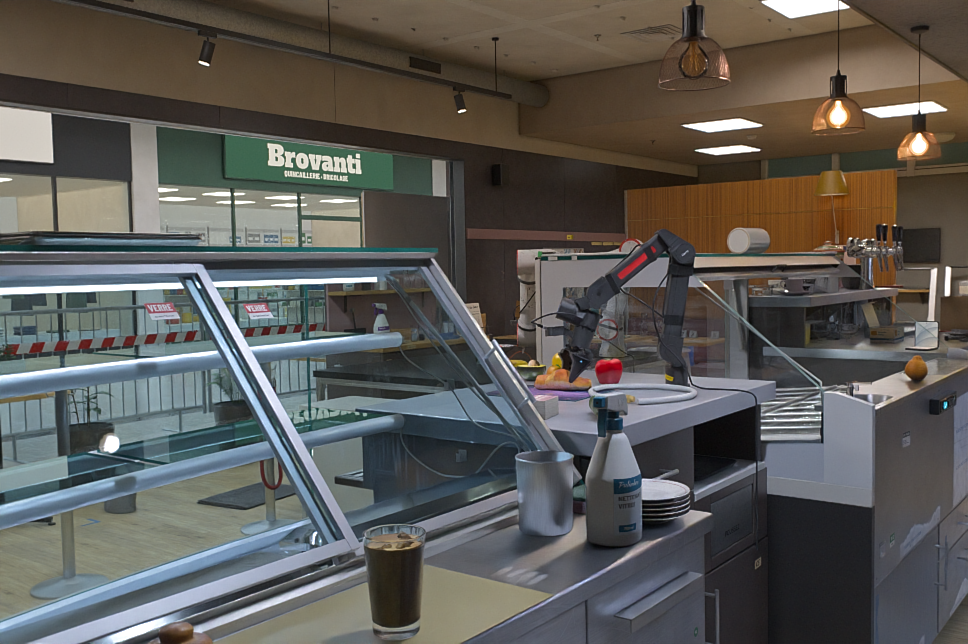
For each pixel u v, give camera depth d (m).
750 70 8.388
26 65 5.820
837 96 3.930
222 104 6.975
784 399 3.807
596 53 8.594
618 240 11.632
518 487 1.642
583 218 11.009
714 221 8.652
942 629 3.481
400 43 8.068
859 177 7.851
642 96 9.049
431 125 8.839
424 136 8.777
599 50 8.475
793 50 8.146
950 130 10.278
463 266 9.303
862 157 12.068
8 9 5.726
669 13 7.275
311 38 7.136
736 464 2.654
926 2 4.536
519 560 1.484
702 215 8.720
